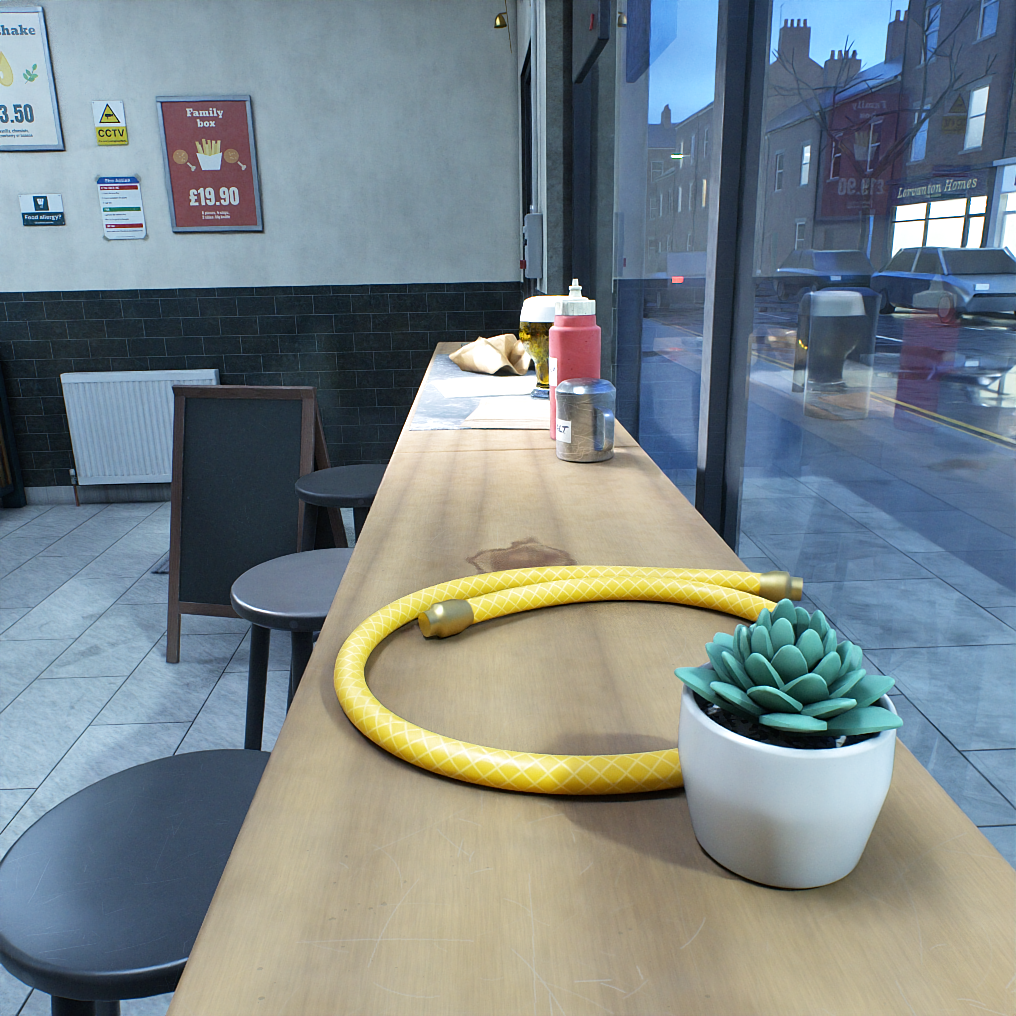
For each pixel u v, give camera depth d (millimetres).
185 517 2761
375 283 4405
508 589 568
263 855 346
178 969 667
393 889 326
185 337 4443
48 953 679
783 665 313
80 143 4153
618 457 1016
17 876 766
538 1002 276
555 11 2652
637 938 301
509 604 560
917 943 296
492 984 283
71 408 4422
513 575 604
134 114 4126
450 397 1464
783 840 308
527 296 4220
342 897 323
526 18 3446
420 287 4421
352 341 4486
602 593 587
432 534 746
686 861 339
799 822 303
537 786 376
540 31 2814
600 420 979
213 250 4324
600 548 702
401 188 4277
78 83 4076
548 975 286
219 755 949
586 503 830
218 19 4023
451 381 1637
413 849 348
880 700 331
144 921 713
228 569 2730
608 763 377
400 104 4164
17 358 4437
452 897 322
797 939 299
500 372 1768
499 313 4476
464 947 298
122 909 727
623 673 492
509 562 672
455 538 734
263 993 281
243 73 4095
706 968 287
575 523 769
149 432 4476
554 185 2801
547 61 2693
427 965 291
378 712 422
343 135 4194
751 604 550
